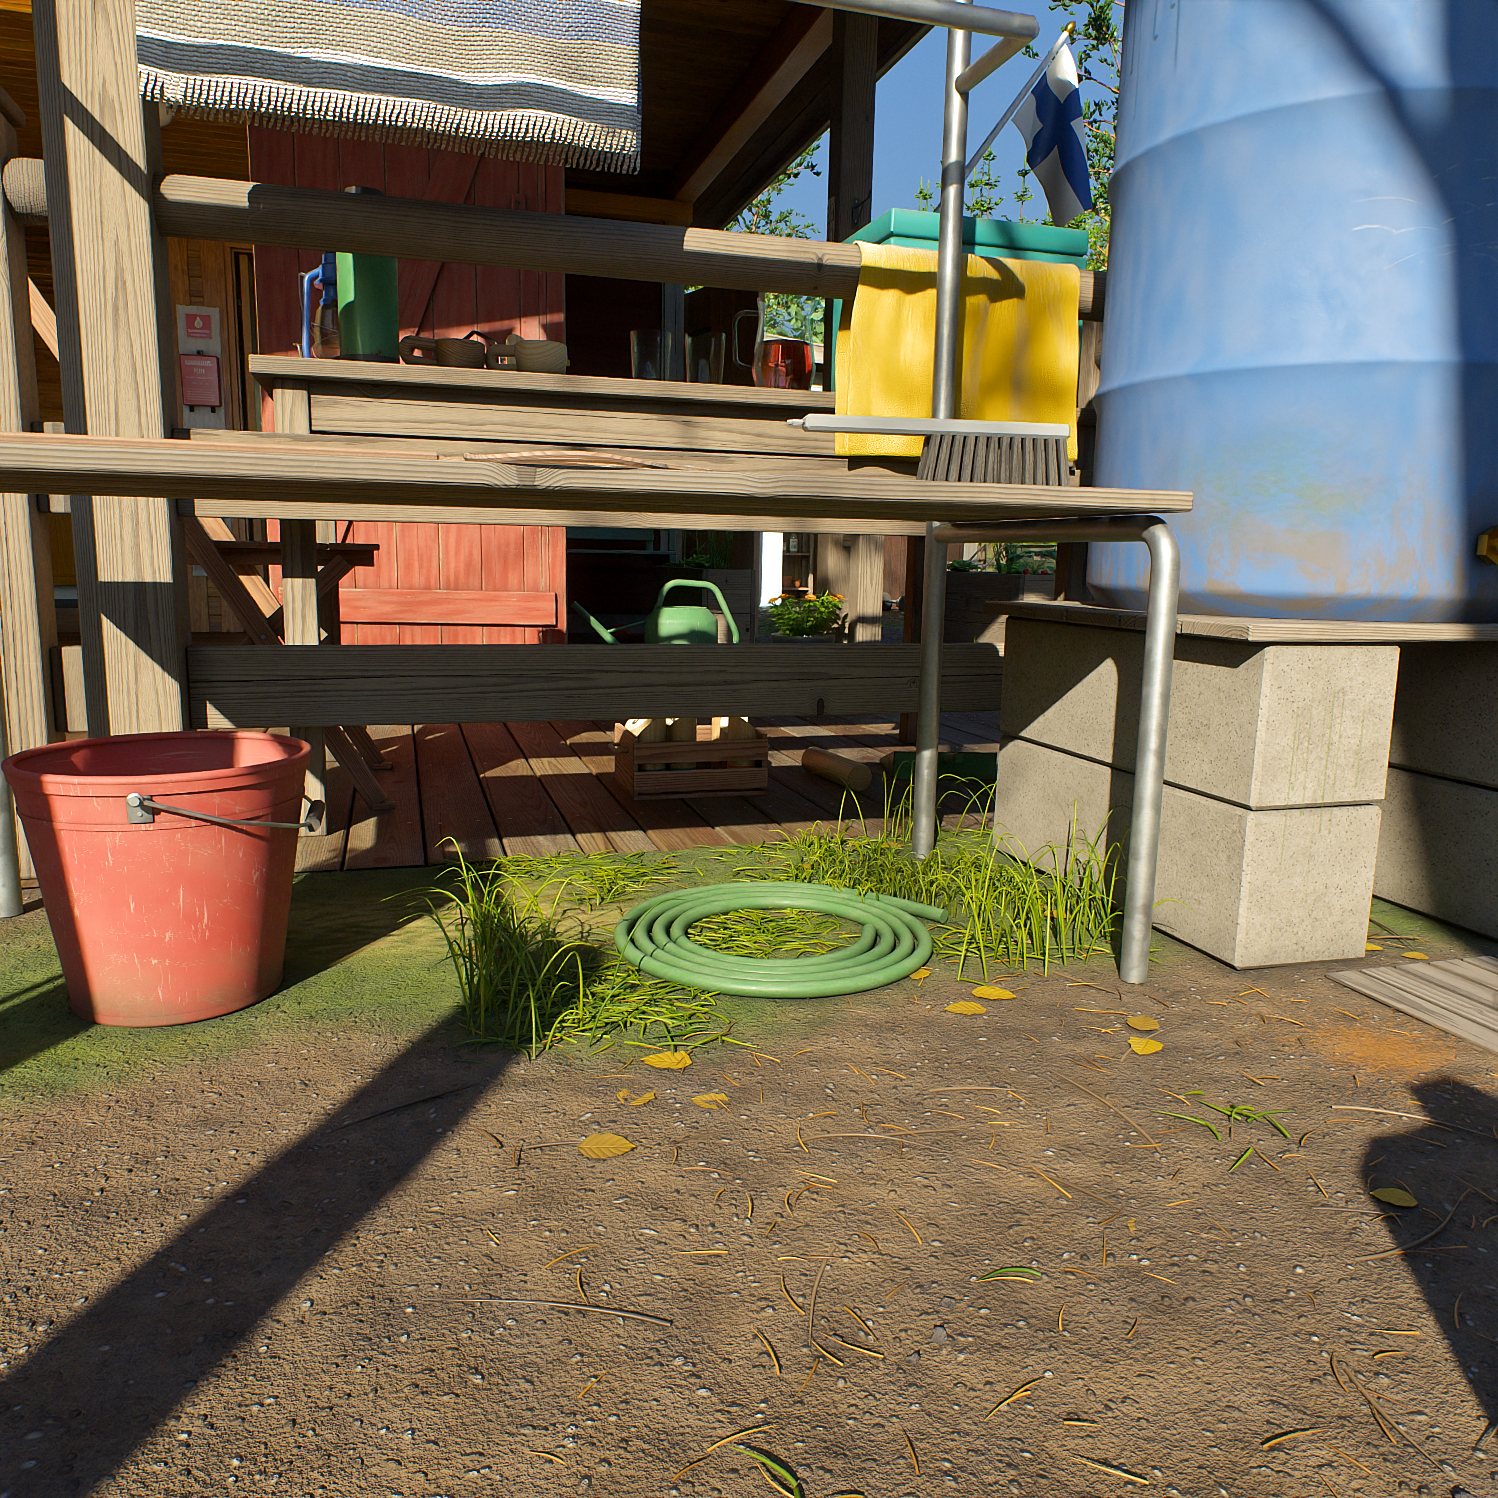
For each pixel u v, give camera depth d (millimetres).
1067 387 1964
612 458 1027
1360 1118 1000
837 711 1975
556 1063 1069
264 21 1363
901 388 1879
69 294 1504
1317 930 1365
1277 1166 919
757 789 2310
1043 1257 791
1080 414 2142
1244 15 1333
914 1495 588
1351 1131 977
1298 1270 779
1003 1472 605
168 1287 742
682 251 1744
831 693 1966
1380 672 1329
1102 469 1603
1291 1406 655
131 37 1478
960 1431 632
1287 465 1360
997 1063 1090
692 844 1894
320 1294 735
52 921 1131
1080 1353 695
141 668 1602
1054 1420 643
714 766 2421
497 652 1790
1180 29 1404
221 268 5973
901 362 1875
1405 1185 885
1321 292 1319
